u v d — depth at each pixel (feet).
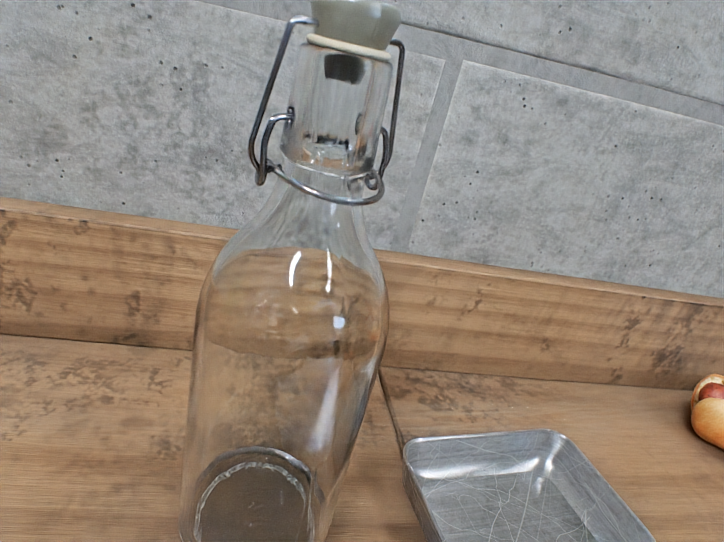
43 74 0.872
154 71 0.898
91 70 0.881
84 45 0.860
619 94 1.052
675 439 1.213
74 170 0.960
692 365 1.387
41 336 1.037
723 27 1.011
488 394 1.213
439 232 1.142
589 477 0.940
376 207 1.093
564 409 1.226
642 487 1.035
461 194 1.104
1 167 0.937
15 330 1.021
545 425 1.153
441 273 1.109
